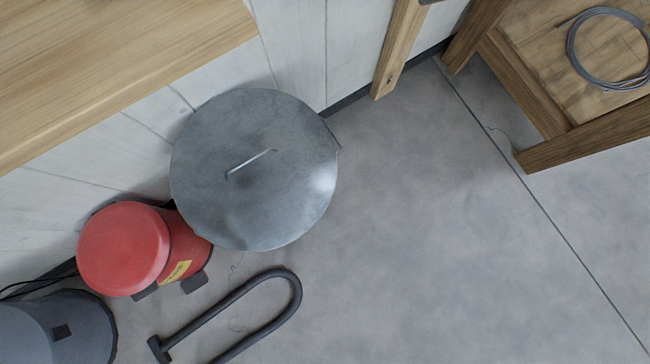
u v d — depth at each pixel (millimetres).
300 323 1181
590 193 1267
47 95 222
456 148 1301
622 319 1188
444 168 1286
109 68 225
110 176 811
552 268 1216
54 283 1206
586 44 1045
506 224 1246
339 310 1189
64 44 229
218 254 1226
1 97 221
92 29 231
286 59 789
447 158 1293
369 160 1292
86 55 227
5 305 868
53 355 852
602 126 887
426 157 1294
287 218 695
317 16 707
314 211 702
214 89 734
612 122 856
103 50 228
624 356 1160
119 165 790
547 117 1038
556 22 1060
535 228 1243
